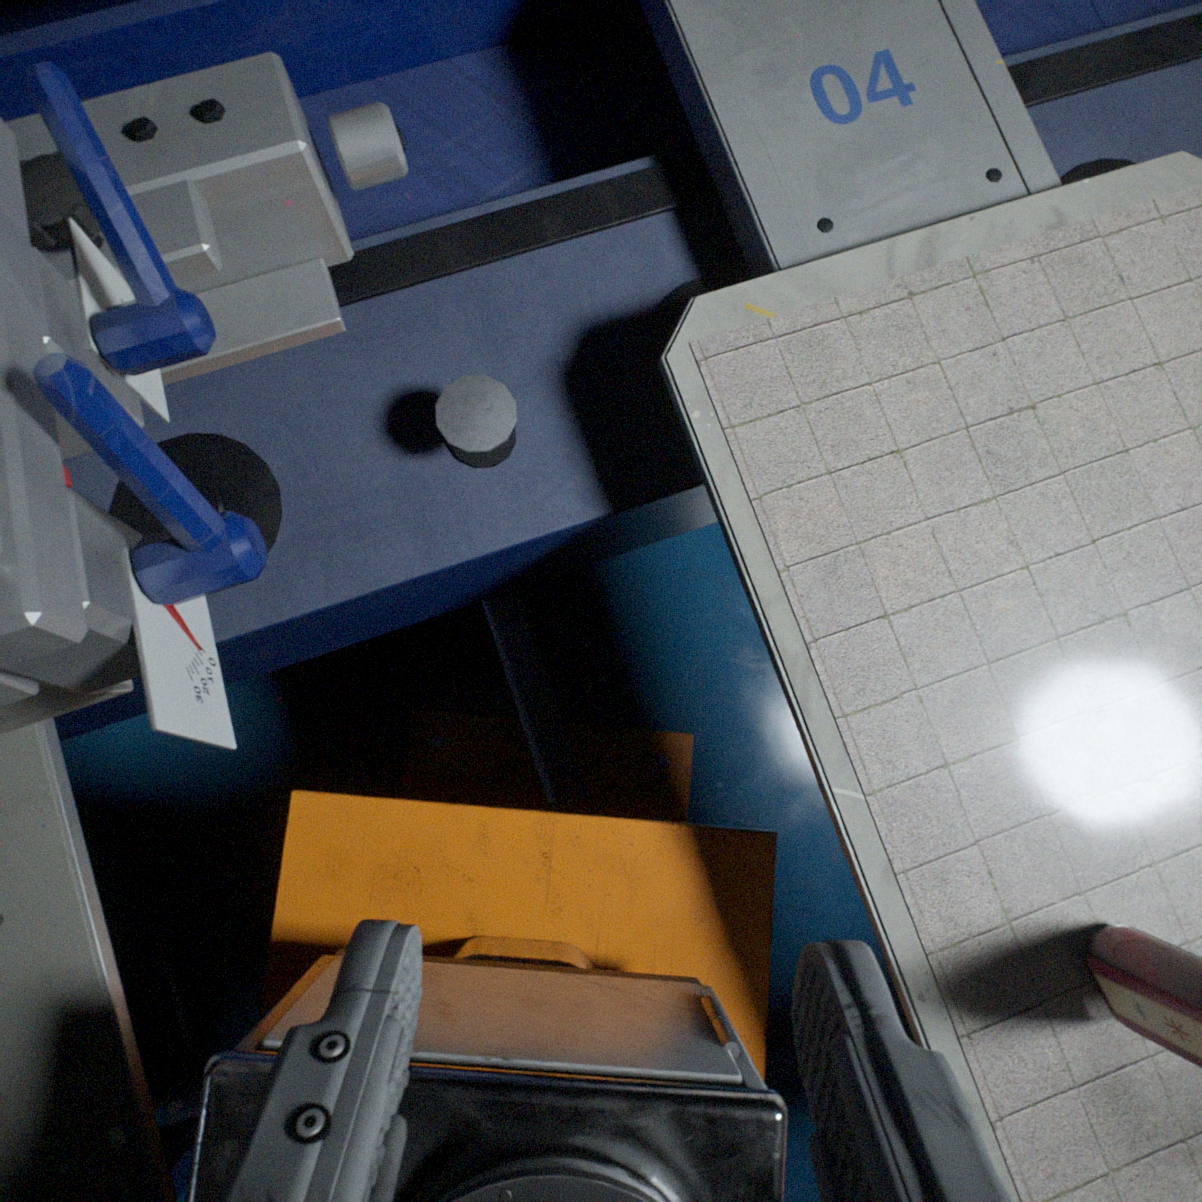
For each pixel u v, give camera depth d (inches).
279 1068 4.38
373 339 23.81
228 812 50.44
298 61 27.92
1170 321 21.47
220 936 49.27
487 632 53.05
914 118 23.35
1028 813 19.22
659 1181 13.17
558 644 53.16
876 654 19.64
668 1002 17.76
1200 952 18.90
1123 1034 18.52
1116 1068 18.39
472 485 23.27
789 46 23.53
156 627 8.34
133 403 9.85
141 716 51.09
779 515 20.07
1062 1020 18.50
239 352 14.83
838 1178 4.86
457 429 21.47
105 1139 17.16
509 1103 13.24
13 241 7.35
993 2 31.57
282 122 13.27
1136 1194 17.98
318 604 22.50
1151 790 19.45
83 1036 17.46
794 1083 49.60
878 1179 4.09
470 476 23.30
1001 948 18.69
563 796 28.78
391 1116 5.07
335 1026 4.64
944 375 20.89
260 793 50.72
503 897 22.70
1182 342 21.39
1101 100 26.39
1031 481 20.55
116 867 49.59
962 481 20.46
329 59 28.27
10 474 6.18
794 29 23.63
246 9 25.46
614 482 23.49
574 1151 13.18
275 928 22.26
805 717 19.36
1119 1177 18.02
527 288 24.31
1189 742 19.69
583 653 53.14
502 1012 16.33
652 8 24.50
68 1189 16.97
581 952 22.36
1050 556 20.26
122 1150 17.14
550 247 24.56
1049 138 26.06
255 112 13.35
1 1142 17.05
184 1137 44.92
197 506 7.77
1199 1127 18.28
